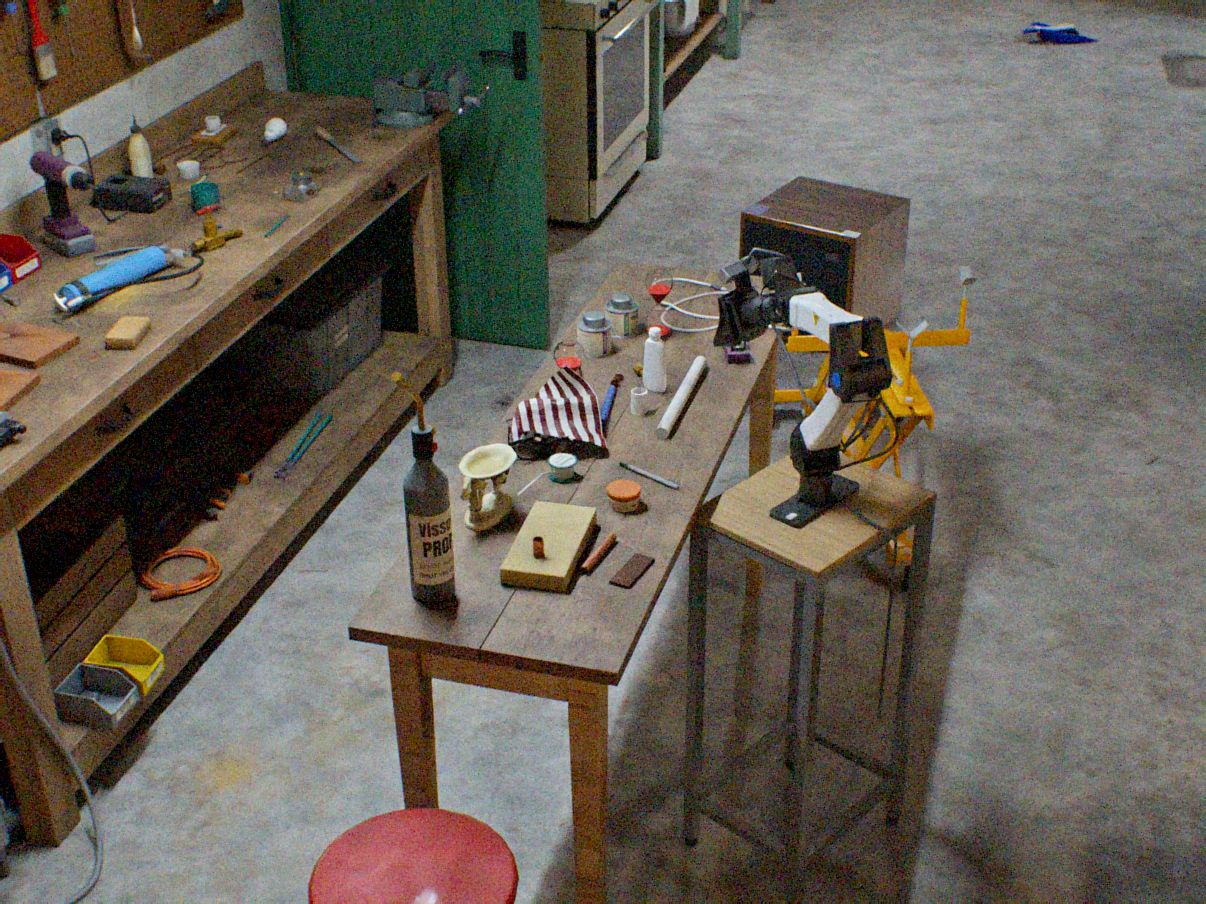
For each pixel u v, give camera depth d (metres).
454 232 5.380
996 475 4.755
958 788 3.560
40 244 3.945
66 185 3.757
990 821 3.468
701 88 8.144
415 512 2.585
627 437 3.167
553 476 3.023
